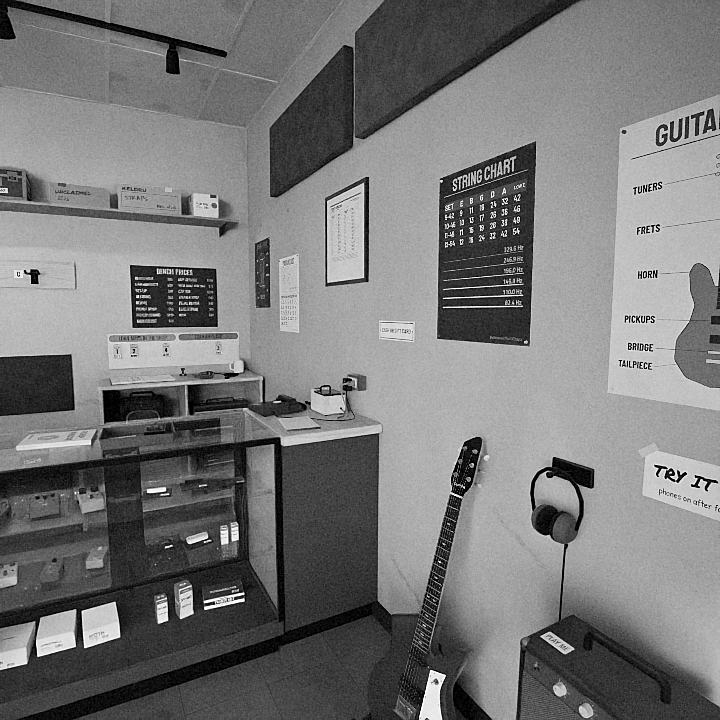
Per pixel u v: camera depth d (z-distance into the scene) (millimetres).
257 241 3544
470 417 1530
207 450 1689
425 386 1741
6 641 1641
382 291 1979
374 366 2067
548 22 1187
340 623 2107
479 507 1510
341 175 2264
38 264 3074
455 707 1656
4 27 2065
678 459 961
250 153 3613
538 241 1256
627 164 1026
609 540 1109
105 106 3193
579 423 1171
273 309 3275
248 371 3778
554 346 1227
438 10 1484
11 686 1519
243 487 2321
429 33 1530
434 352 1683
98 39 2416
